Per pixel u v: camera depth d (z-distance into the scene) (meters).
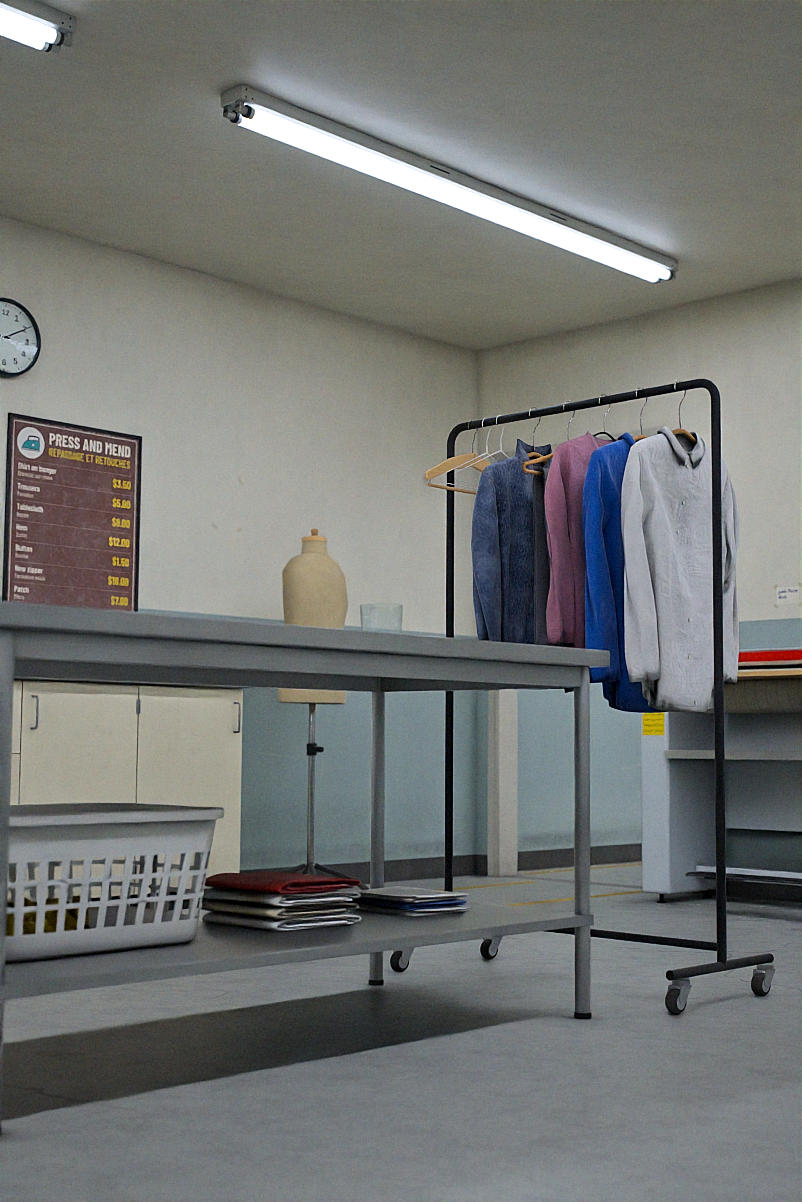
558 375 7.593
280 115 4.888
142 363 6.429
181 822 3.054
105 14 4.317
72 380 6.175
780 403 6.710
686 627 4.055
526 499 4.372
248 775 6.710
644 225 6.029
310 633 3.052
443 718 7.628
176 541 6.503
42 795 5.298
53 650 2.671
